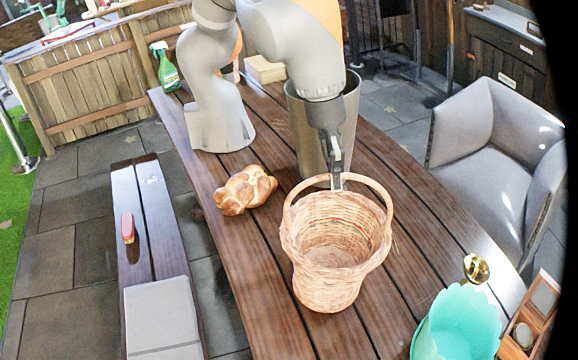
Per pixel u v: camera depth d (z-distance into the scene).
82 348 1.679
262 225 0.858
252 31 0.460
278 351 0.584
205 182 1.104
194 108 1.211
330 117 0.439
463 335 0.319
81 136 3.444
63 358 1.676
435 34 1.632
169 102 1.681
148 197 1.676
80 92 3.190
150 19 2.720
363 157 0.828
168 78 1.736
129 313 1.191
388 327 0.466
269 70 1.399
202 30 1.008
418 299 0.454
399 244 0.571
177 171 2.492
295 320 0.613
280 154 1.034
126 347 1.100
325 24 0.368
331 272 0.494
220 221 0.944
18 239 2.669
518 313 0.206
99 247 2.221
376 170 0.764
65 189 2.936
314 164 0.809
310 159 0.811
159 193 1.664
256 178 0.932
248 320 0.676
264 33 0.431
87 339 1.711
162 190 1.672
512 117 0.530
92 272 2.075
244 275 0.771
